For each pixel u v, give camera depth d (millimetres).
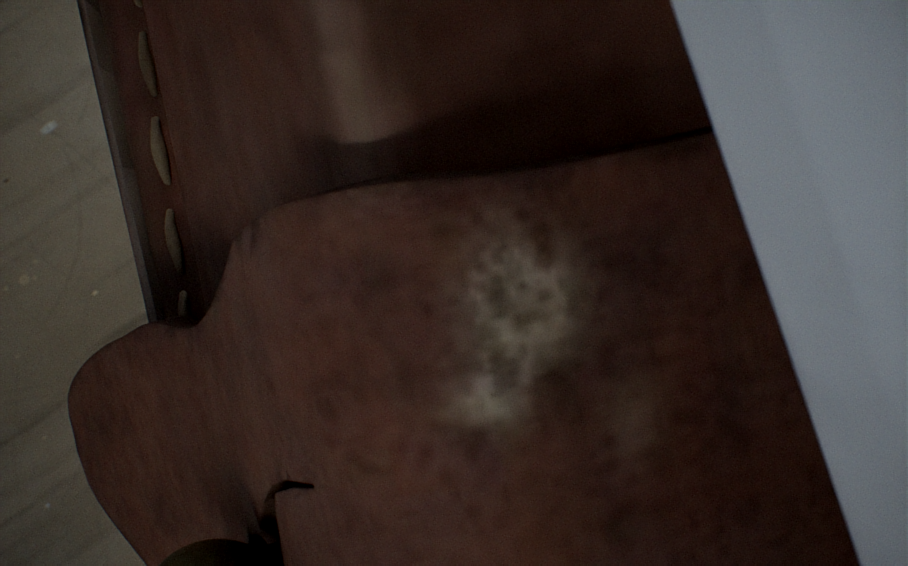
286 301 82
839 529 87
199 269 115
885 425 54
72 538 274
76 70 278
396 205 78
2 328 276
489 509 81
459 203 78
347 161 82
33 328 276
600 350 81
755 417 85
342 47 80
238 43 93
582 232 80
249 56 91
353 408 82
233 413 95
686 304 83
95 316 276
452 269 79
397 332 80
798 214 53
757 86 51
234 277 87
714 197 82
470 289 79
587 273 81
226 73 97
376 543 84
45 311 276
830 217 51
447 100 81
